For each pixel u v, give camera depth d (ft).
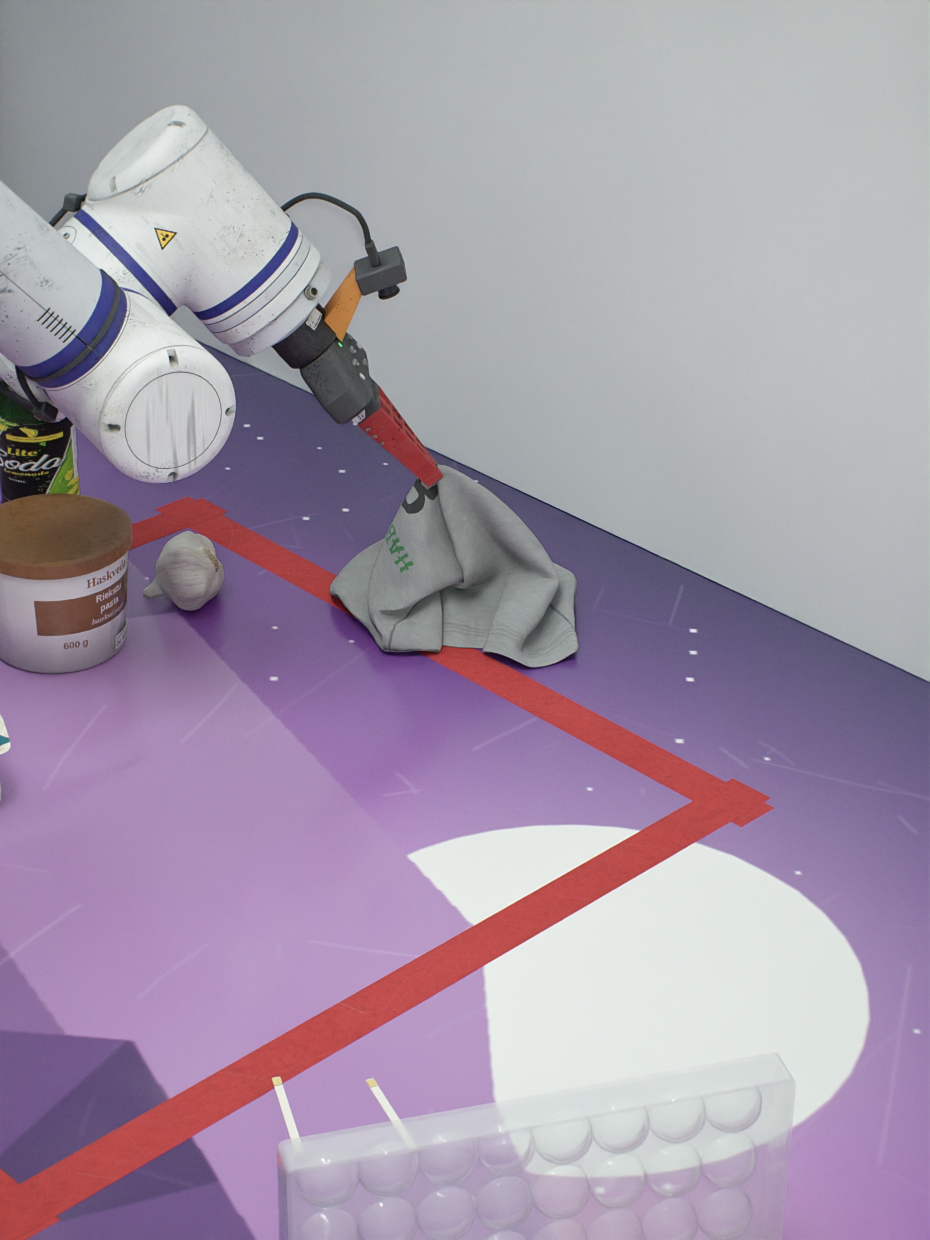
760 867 5.885
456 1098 5.180
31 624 6.503
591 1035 5.357
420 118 7.286
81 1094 5.178
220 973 5.524
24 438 6.748
